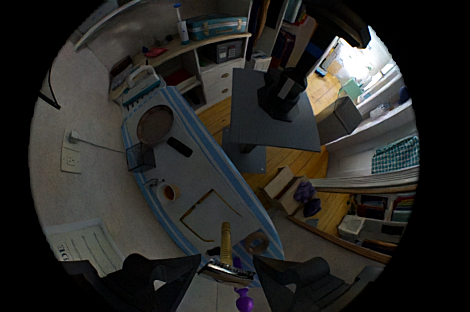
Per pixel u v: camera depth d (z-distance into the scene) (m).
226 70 0.921
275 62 1.217
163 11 0.251
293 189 0.803
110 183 0.260
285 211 0.813
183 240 0.306
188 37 0.446
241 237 0.310
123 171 0.369
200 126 0.384
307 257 0.312
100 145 0.253
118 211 0.231
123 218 0.234
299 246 0.428
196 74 0.859
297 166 1.244
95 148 0.238
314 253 0.301
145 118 0.377
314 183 0.869
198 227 0.316
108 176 0.265
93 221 0.110
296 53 0.967
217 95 1.237
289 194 0.795
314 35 0.075
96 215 0.137
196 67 0.746
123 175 0.357
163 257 0.259
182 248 0.298
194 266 0.063
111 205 0.215
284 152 1.277
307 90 1.524
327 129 0.955
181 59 0.867
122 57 0.429
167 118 0.383
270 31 0.671
